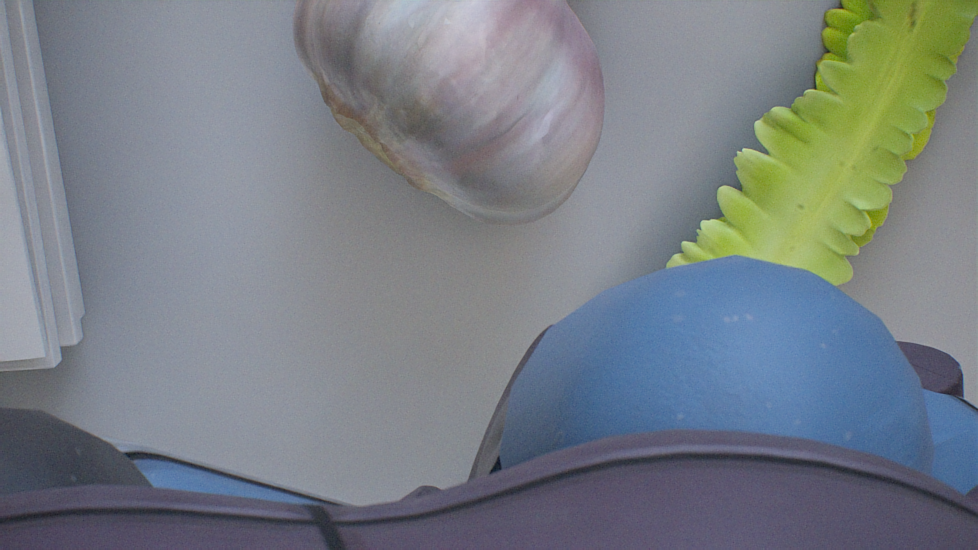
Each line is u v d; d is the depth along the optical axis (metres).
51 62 0.393
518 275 0.394
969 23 0.356
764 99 0.380
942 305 0.387
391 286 0.398
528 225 0.391
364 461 0.408
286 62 0.388
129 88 0.393
